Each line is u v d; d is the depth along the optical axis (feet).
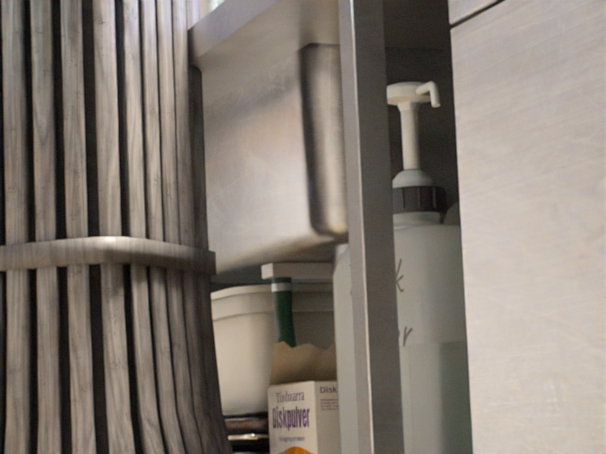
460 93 3.999
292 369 6.094
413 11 5.737
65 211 5.722
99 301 5.656
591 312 3.440
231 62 6.415
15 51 5.779
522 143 3.714
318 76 6.214
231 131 6.989
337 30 5.967
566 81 3.537
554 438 3.579
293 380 6.112
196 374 5.942
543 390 3.623
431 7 5.692
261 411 6.876
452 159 6.323
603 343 3.396
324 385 5.682
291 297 6.839
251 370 7.140
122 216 5.754
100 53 5.685
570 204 3.520
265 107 6.601
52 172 5.672
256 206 6.737
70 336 5.581
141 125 5.923
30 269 5.706
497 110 3.824
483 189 3.887
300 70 6.266
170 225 5.904
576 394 3.494
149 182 5.798
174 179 5.965
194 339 5.971
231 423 7.260
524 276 3.704
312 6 5.608
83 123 5.651
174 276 5.892
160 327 5.752
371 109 4.843
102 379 5.614
